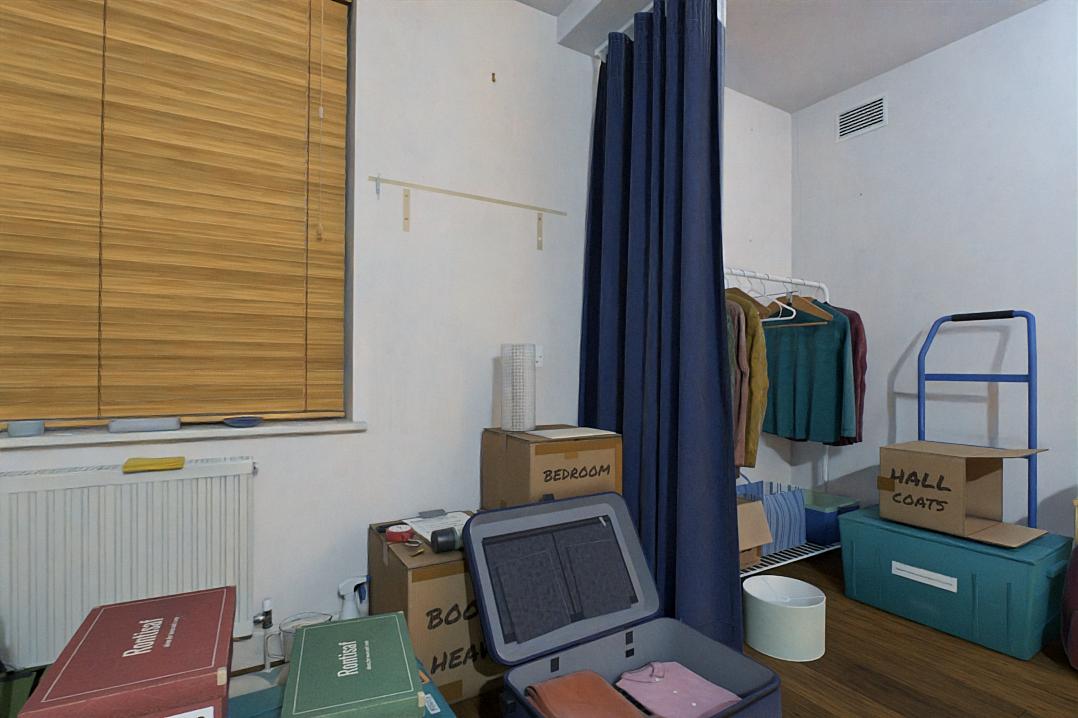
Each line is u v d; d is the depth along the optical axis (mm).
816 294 2802
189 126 1564
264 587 1597
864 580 1997
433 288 1870
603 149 2120
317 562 1674
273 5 1677
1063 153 1957
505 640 1306
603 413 1956
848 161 2656
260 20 1646
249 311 1652
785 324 2606
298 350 1719
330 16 1755
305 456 1656
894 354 2468
